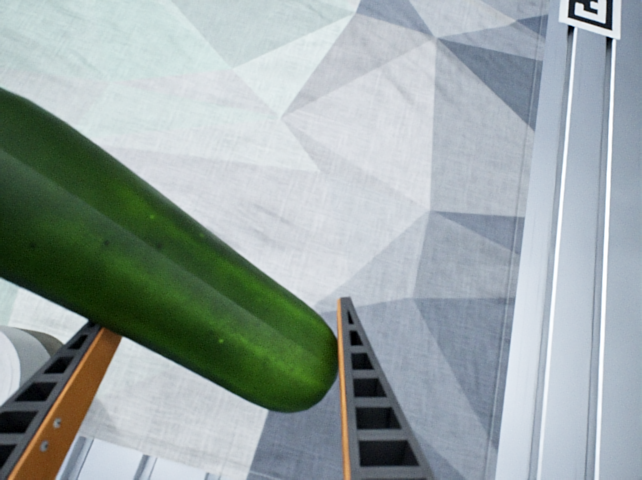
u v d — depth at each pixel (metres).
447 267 0.352
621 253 0.377
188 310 0.121
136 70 0.379
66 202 0.104
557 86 0.431
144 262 0.115
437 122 0.398
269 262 0.336
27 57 0.370
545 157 0.401
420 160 0.382
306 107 0.387
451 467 0.303
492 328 0.339
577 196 0.391
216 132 0.368
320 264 0.340
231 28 0.406
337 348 0.146
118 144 0.354
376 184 0.369
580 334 0.348
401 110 0.398
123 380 0.296
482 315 0.342
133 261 0.114
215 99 0.378
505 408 0.321
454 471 0.302
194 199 0.346
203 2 0.412
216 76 0.386
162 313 0.120
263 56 0.400
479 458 0.307
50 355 0.267
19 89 0.360
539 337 0.344
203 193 0.348
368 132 0.386
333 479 0.291
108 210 0.110
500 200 0.379
